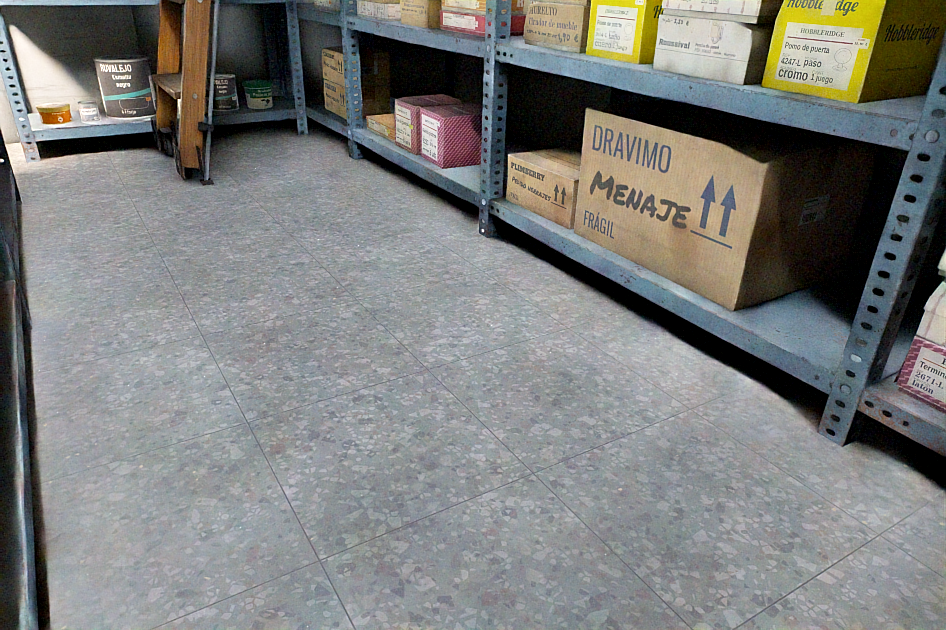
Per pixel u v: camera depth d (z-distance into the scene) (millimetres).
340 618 701
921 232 821
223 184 2032
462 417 1015
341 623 696
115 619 695
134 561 762
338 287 1410
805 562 780
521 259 1563
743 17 982
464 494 868
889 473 922
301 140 2545
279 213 1811
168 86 2014
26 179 2037
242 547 783
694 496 874
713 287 1145
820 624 706
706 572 764
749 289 1118
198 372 1110
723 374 1138
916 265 852
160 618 697
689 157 1127
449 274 1480
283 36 2715
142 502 844
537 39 1426
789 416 1035
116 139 2501
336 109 2480
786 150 1041
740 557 785
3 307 1084
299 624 694
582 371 1137
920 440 874
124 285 1397
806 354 1003
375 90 2412
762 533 819
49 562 758
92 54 2428
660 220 1216
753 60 997
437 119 1828
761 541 807
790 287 1182
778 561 781
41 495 851
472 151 1882
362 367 1134
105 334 1215
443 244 1636
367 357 1163
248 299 1351
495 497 865
